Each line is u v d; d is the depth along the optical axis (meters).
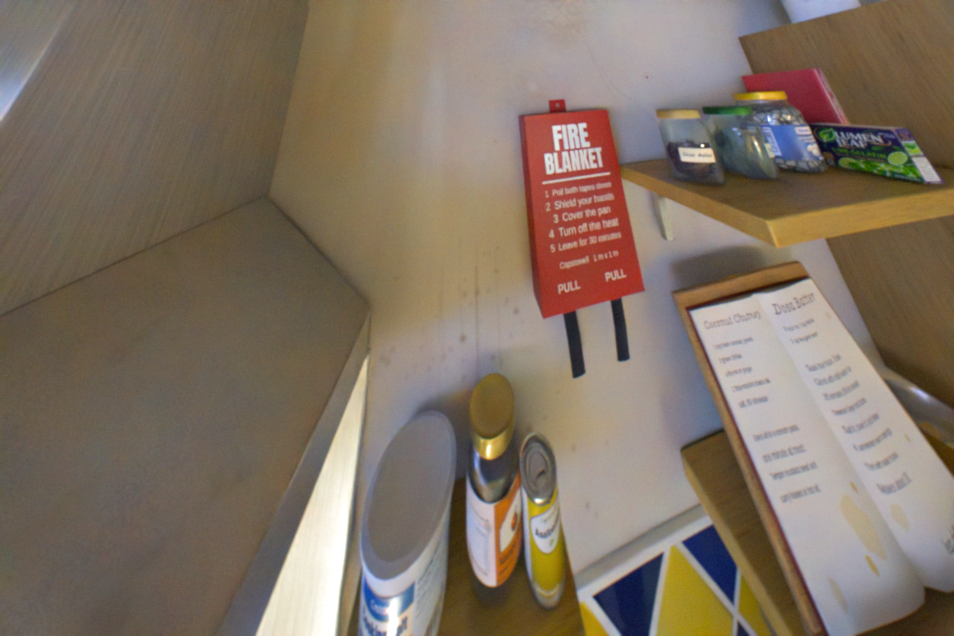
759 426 0.299
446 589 0.243
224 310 0.221
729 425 0.299
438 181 0.389
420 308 0.338
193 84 0.249
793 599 0.264
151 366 0.177
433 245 0.362
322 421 0.217
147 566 0.139
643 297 0.400
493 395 0.296
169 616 0.136
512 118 0.445
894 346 0.437
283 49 0.368
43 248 0.170
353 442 0.286
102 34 0.191
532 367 0.344
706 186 0.328
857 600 0.253
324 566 0.262
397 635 0.209
